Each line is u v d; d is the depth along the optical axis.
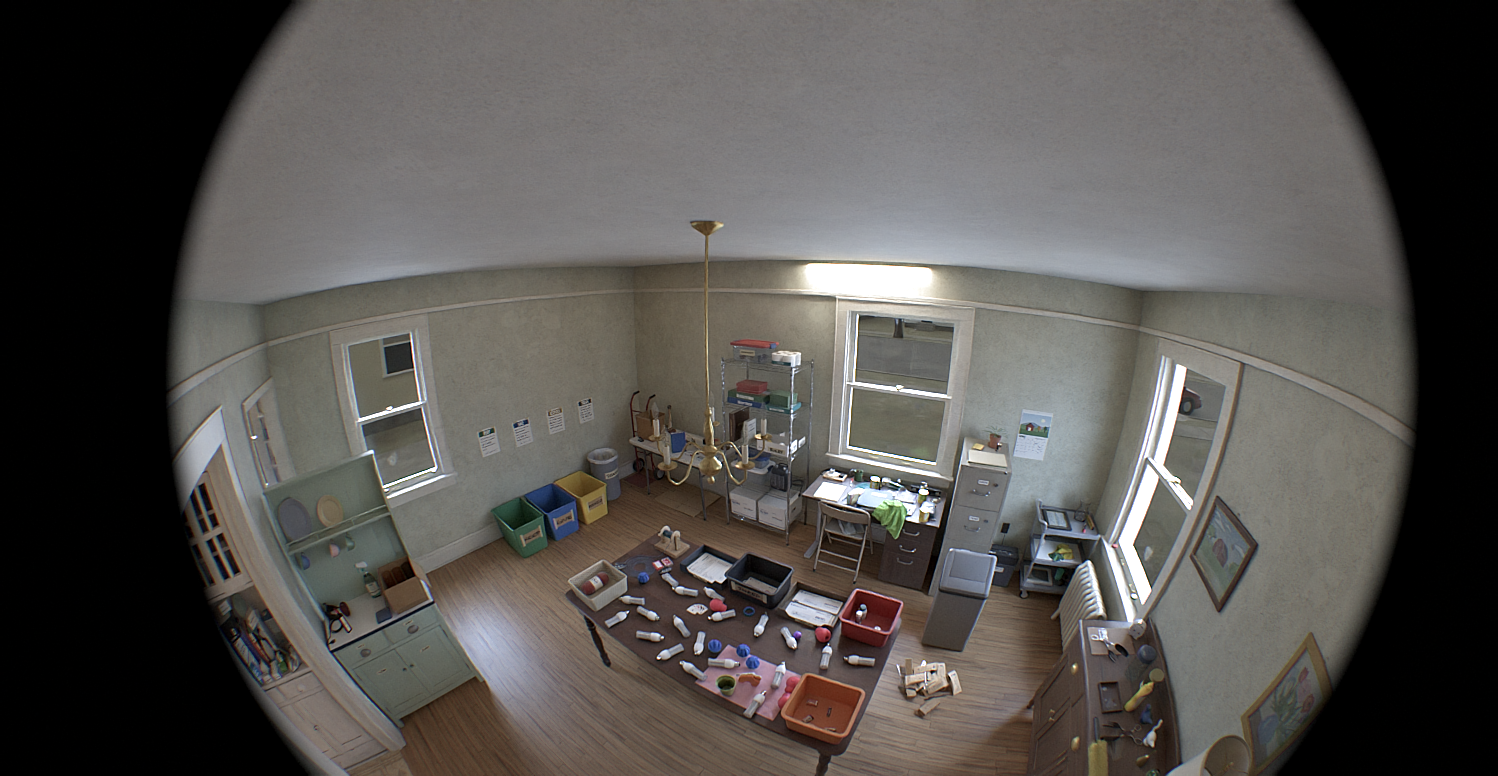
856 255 2.767
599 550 3.315
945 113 0.389
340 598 0.881
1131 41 0.137
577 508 3.687
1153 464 1.855
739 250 2.640
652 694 1.881
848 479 3.574
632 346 4.773
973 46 0.234
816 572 3.289
